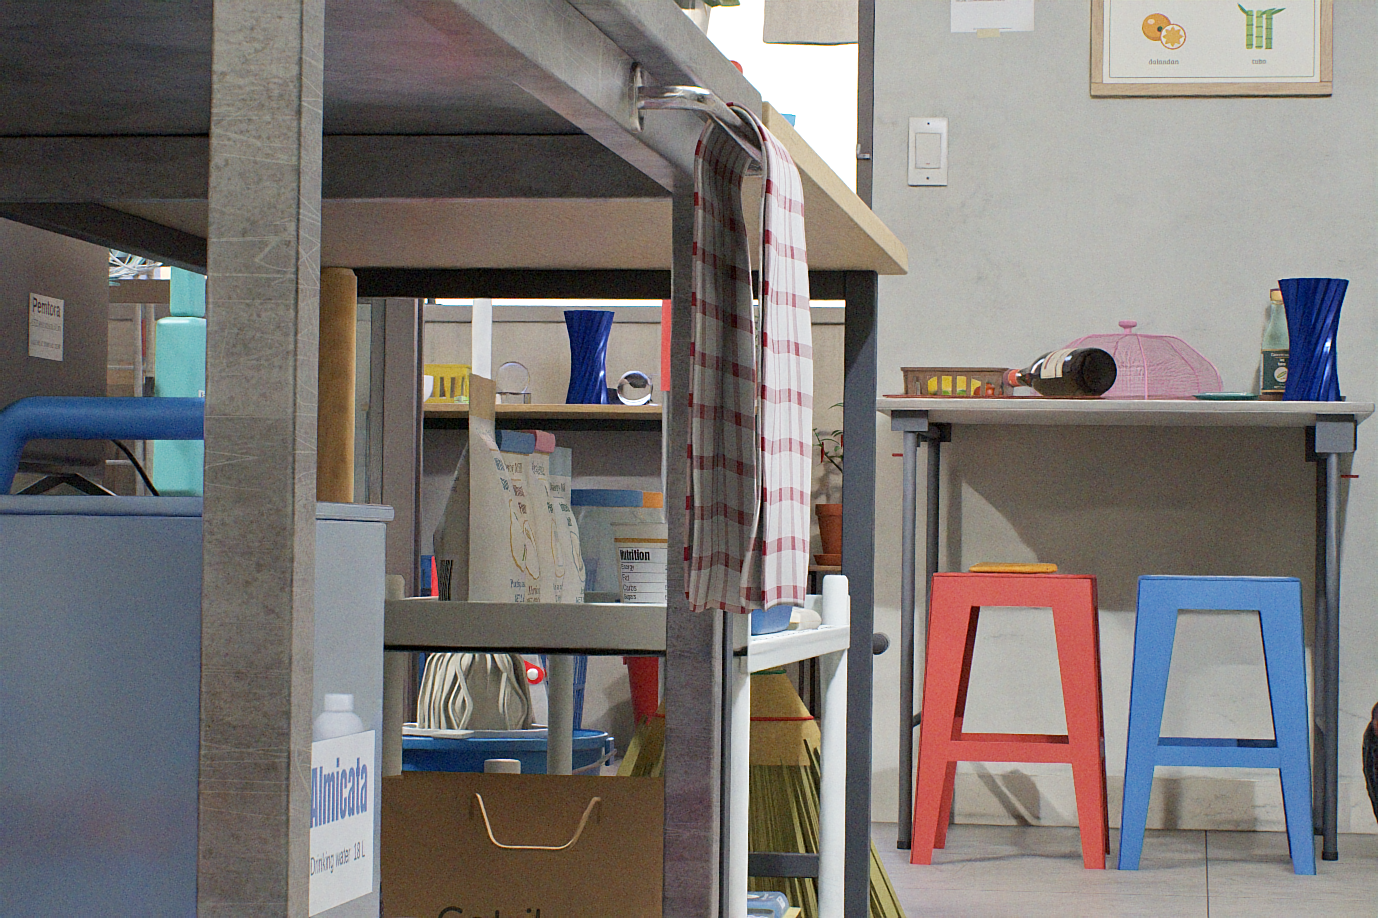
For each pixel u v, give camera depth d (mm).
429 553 8168
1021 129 6196
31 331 3313
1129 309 6161
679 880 2372
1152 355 6153
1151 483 6147
